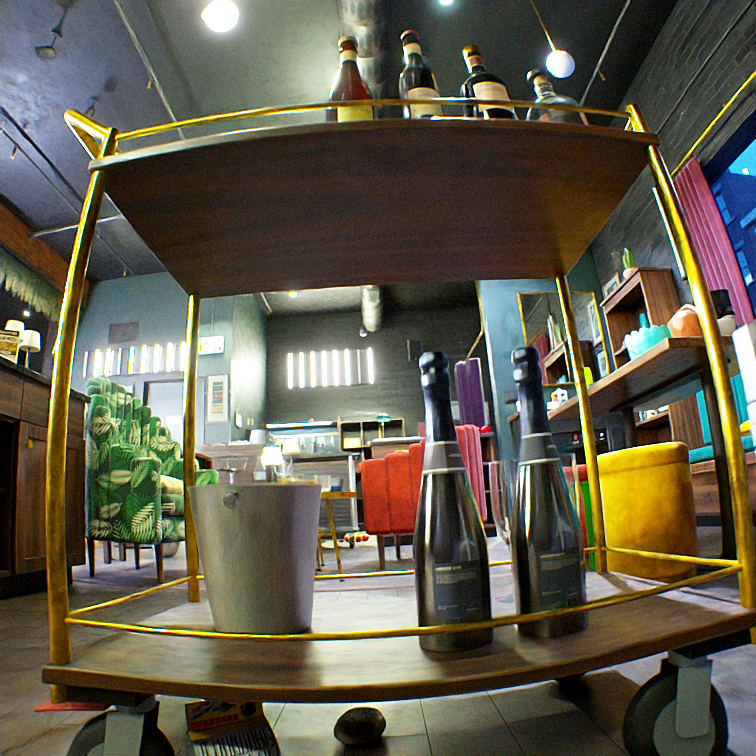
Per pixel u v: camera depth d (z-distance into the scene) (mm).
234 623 547
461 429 2589
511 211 726
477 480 2610
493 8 2815
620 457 1339
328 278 915
